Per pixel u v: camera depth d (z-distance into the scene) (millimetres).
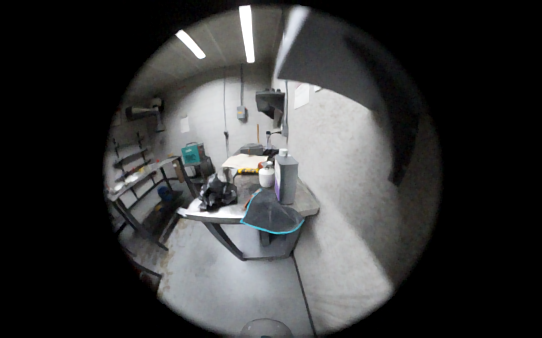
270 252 659
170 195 1041
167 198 964
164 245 514
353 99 94
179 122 1420
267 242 688
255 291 411
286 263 672
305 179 483
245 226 904
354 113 149
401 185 68
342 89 77
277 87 894
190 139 1687
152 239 343
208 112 1517
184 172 1149
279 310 253
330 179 282
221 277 476
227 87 1342
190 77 962
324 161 310
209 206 312
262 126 1873
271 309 262
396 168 65
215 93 1349
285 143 836
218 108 1528
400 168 69
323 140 299
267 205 309
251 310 241
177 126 1446
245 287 435
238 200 357
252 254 633
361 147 154
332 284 167
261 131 1920
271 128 1820
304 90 344
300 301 314
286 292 406
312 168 402
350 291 86
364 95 68
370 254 97
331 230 261
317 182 367
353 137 172
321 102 259
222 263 612
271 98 701
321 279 239
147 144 1229
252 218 276
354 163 181
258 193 368
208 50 488
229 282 451
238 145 1985
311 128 367
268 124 1869
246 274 554
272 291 419
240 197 374
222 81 1246
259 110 1289
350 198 195
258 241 756
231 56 817
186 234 793
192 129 1596
